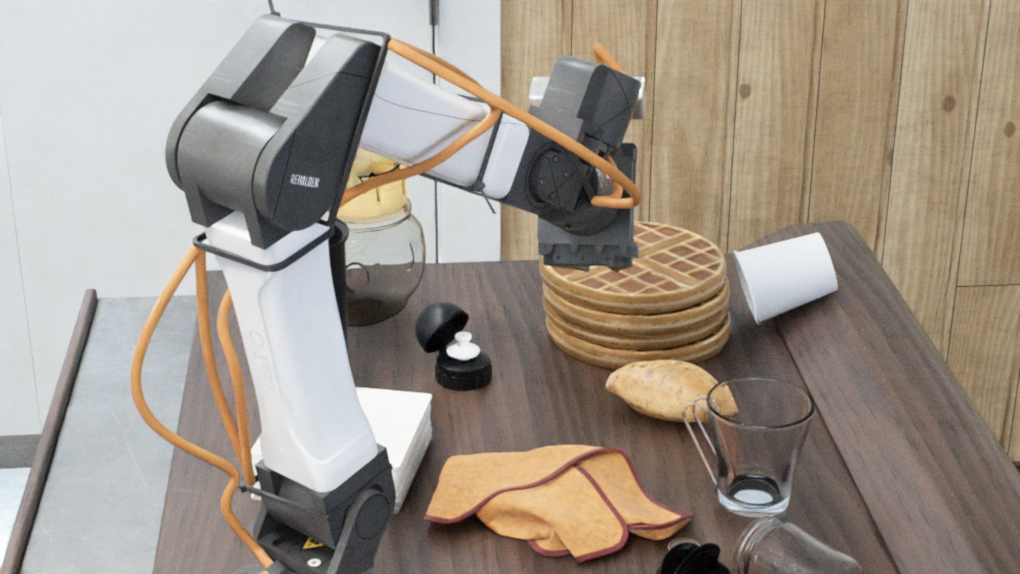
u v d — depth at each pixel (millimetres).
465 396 1574
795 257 1666
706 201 3039
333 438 1152
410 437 1422
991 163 3053
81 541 1413
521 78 2917
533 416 1542
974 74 2983
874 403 1513
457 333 1589
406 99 1119
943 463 1410
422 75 2903
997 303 3172
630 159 1394
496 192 1207
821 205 3061
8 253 2976
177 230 2984
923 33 2942
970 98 3003
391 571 1327
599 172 1308
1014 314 3184
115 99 2878
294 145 1023
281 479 1193
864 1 2909
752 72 2946
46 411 3109
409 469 1425
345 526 1174
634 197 1125
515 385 1593
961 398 1506
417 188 2987
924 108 2999
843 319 1648
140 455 1535
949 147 3034
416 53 1051
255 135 1029
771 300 1666
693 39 2913
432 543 1361
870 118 2999
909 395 1512
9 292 3007
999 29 2950
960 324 3184
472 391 1583
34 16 2808
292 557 1196
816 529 1379
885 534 1364
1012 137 3036
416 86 1124
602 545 1342
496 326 1701
